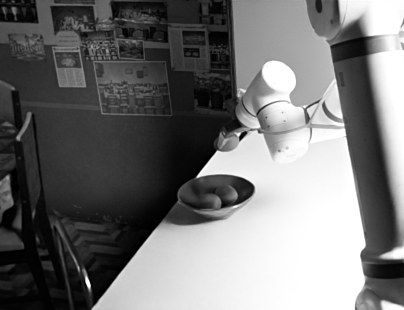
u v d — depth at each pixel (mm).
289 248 1829
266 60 2519
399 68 1198
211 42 3196
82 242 3546
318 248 1824
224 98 3286
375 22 1180
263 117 1718
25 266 3343
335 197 2096
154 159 3517
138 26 3258
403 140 1182
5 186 2622
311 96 2524
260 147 2481
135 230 3648
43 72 3493
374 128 1178
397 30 1229
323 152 2420
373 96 1177
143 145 3503
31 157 2757
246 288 1663
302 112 1721
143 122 3452
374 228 1194
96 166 3627
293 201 2081
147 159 3528
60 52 3420
